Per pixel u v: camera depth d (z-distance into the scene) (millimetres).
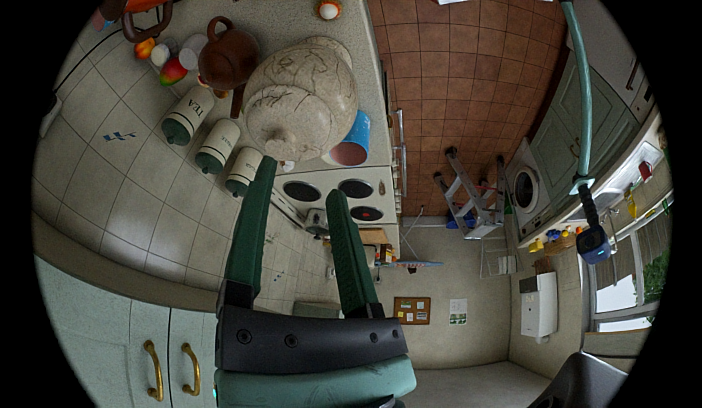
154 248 350
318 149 274
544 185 1072
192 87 371
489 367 1664
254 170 632
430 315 2435
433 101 1275
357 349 61
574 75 442
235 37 225
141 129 289
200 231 528
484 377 1414
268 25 262
